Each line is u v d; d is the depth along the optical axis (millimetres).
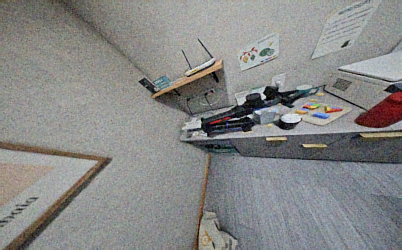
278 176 860
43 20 371
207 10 402
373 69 375
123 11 440
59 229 295
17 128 279
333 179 712
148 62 645
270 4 367
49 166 301
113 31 515
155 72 707
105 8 439
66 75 386
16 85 294
